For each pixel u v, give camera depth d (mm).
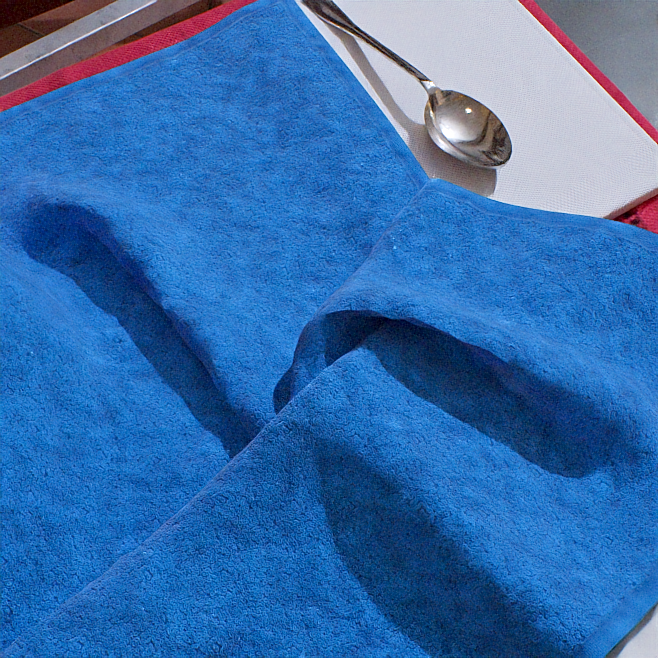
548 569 405
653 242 485
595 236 489
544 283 476
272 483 429
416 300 444
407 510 416
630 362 466
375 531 423
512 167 536
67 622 410
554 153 540
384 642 413
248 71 578
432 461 422
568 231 493
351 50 584
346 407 429
